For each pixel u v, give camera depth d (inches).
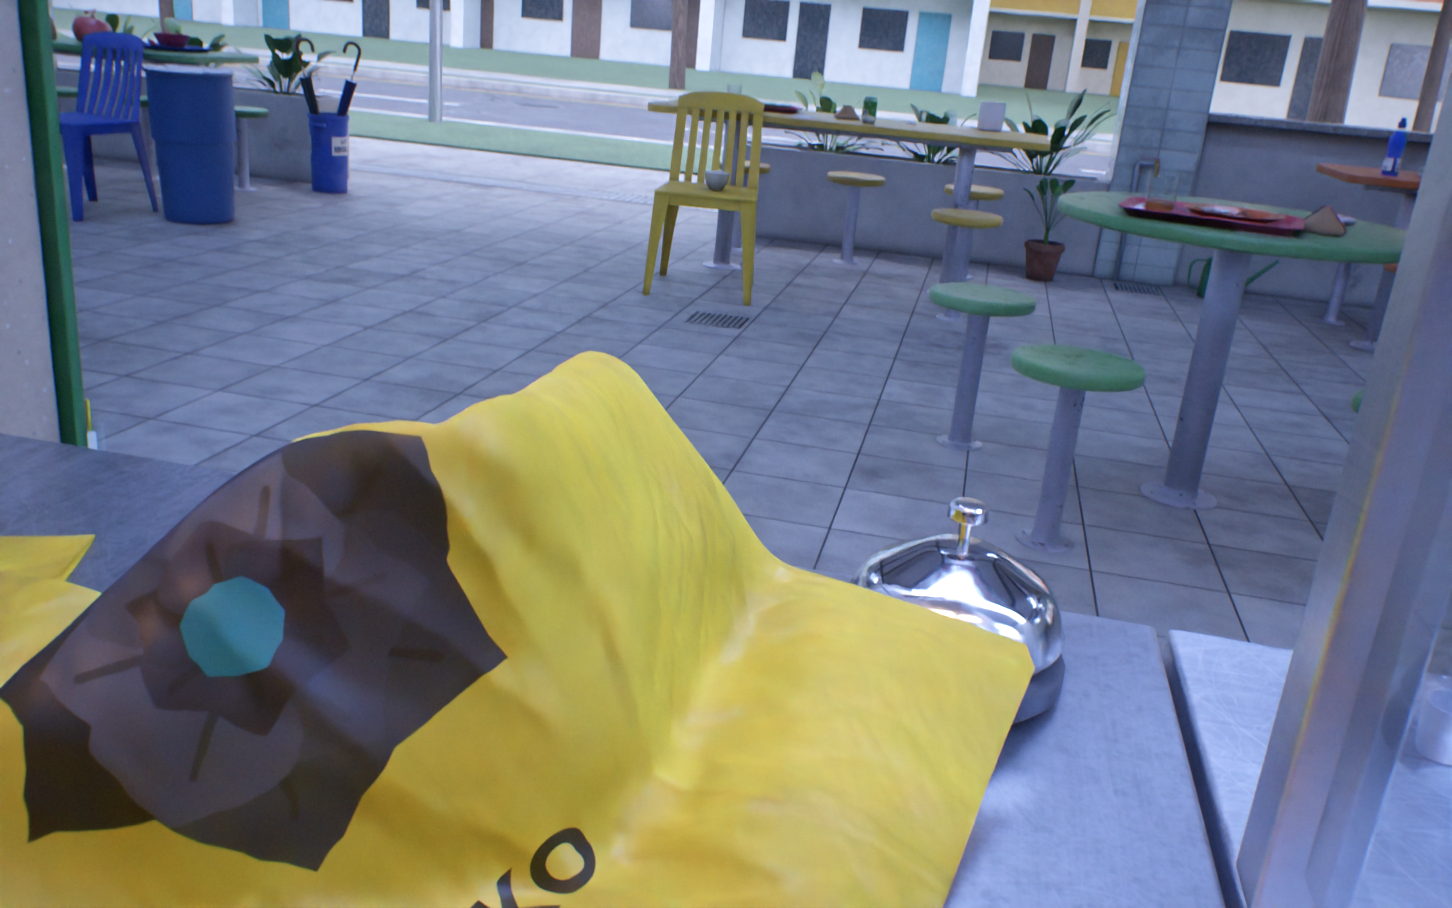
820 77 277.44
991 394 166.38
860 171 269.95
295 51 297.00
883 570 17.38
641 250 249.64
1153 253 261.29
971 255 270.33
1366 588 11.99
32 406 33.00
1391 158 204.34
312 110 281.29
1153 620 102.27
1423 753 17.02
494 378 153.30
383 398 141.69
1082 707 17.50
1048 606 17.09
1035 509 125.17
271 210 257.28
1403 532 11.75
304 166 298.21
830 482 127.60
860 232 274.05
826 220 274.86
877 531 115.81
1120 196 133.01
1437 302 11.07
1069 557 113.77
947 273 230.16
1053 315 222.08
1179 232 109.80
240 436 125.56
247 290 186.88
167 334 159.65
